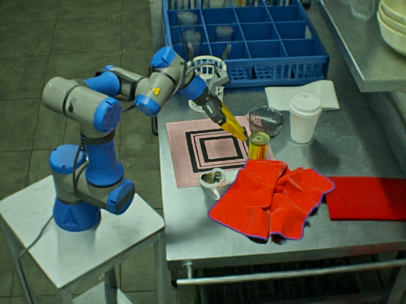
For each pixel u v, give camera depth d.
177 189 1.592
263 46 1.998
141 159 3.000
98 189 1.393
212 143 1.729
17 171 2.927
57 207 1.541
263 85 1.942
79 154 1.472
